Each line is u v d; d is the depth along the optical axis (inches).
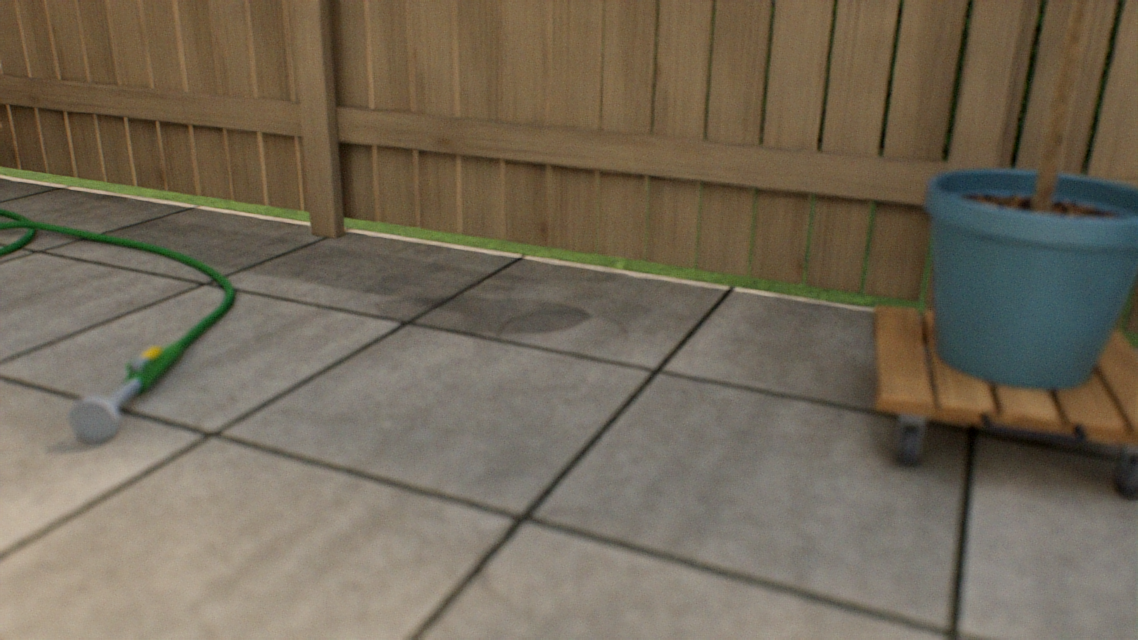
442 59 74.32
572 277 72.49
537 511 41.42
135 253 75.94
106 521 39.99
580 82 70.20
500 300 67.20
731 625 34.51
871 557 38.70
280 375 54.34
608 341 60.31
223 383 53.16
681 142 67.12
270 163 84.85
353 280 70.70
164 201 92.19
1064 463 46.49
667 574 37.32
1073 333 43.60
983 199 48.72
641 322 63.65
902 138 62.25
